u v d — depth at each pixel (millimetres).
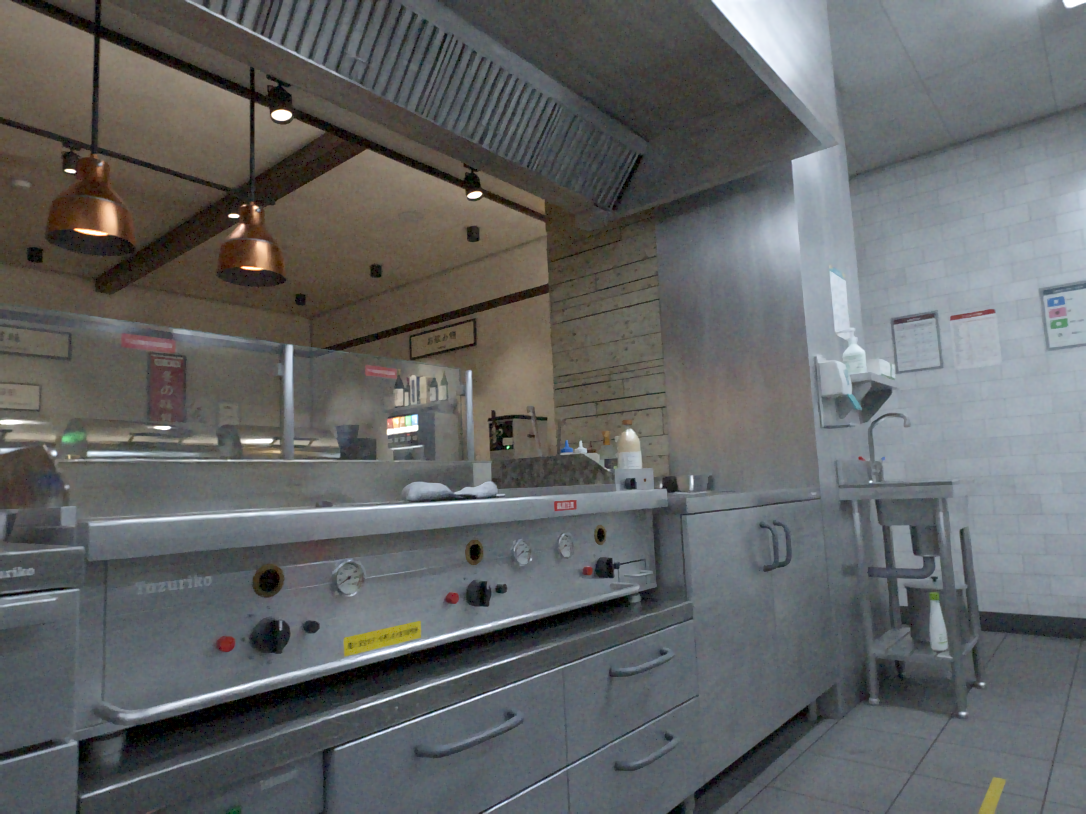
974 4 2672
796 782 1916
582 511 1460
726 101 2630
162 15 1626
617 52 2303
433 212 5122
